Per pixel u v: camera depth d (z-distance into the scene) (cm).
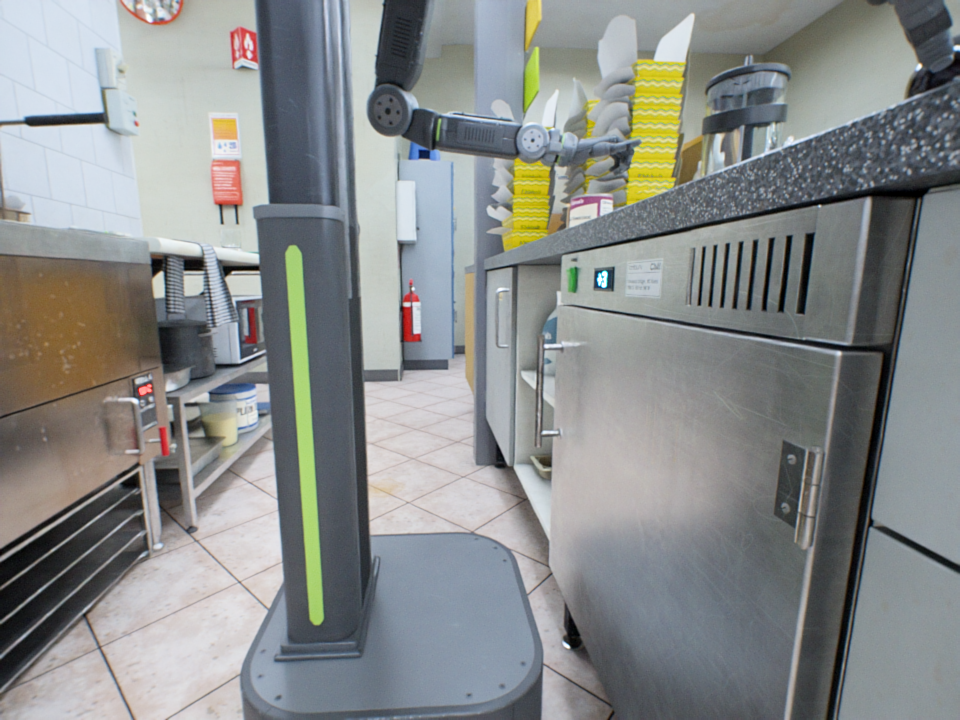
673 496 45.1
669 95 114.9
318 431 62.9
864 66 378.3
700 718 41.1
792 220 30.6
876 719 26.7
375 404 306.6
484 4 172.2
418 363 423.3
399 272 399.9
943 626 23.1
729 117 62.7
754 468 33.9
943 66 23.7
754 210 34.1
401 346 413.7
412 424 263.2
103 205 220.9
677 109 115.5
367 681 64.0
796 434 30.0
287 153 57.9
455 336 517.1
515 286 135.7
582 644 102.1
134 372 121.8
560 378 82.2
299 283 59.3
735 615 36.2
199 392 154.0
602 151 91.8
